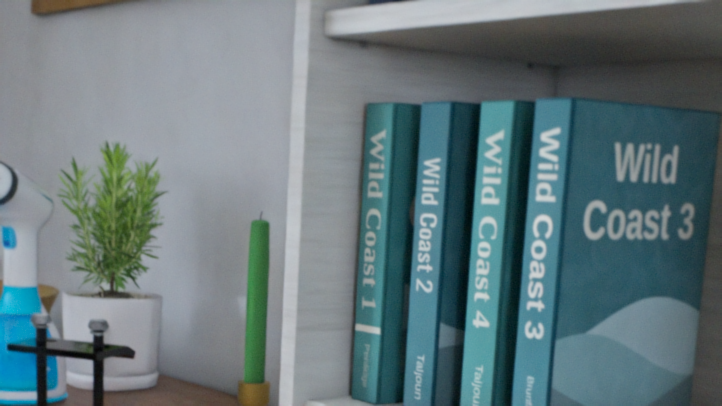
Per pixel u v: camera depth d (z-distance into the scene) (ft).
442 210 3.078
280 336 5.093
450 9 2.827
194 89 5.445
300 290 3.278
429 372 3.157
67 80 6.328
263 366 4.012
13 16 6.736
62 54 6.347
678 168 2.994
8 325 4.829
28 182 4.601
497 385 3.016
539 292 2.837
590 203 2.820
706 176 3.067
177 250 5.651
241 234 5.253
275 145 5.023
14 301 4.827
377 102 3.331
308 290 3.294
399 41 3.230
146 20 5.705
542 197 2.810
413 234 3.284
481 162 2.983
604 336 2.931
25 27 6.639
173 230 5.664
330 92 3.229
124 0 5.750
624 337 2.978
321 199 3.270
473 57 3.518
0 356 4.785
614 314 2.940
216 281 5.426
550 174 2.788
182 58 5.500
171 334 5.745
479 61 3.535
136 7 5.763
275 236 5.069
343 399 3.375
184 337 5.661
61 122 6.413
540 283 2.833
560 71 3.733
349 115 3.280
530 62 3.648
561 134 2.755
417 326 3.179
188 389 5.336
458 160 3.074
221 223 5.362
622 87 3.564
